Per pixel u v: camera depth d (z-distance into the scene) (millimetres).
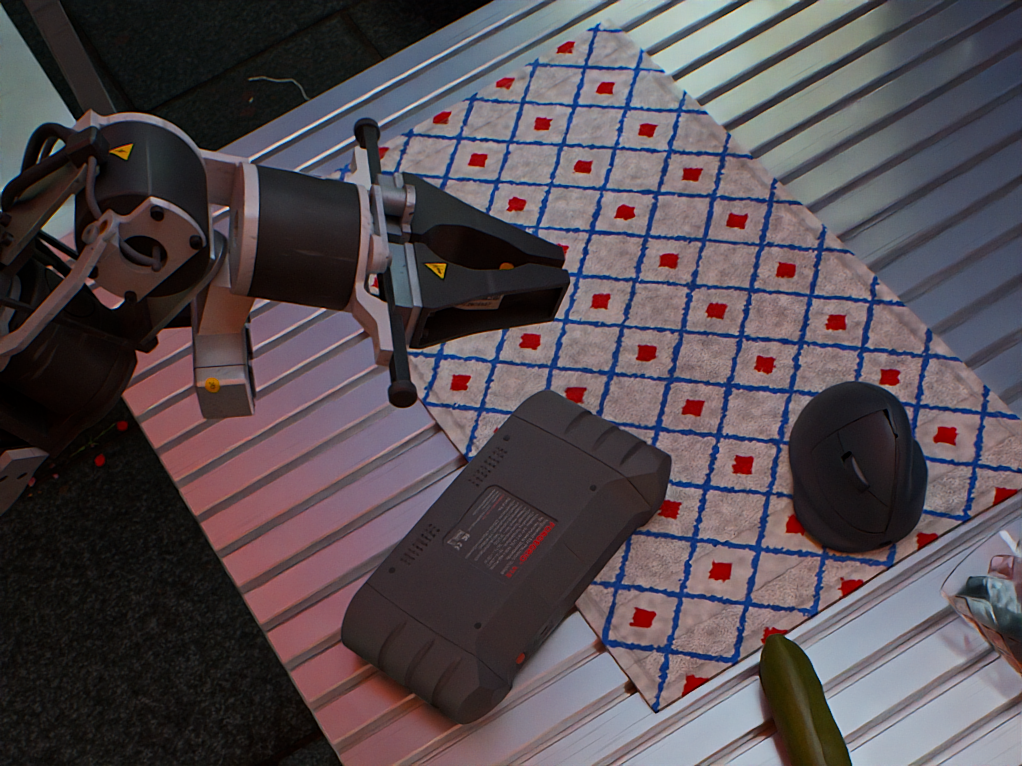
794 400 882
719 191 967
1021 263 908
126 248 527
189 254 543
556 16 1072
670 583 838
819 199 957
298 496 911
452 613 810
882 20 1020
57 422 603
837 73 1004
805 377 889
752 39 1031
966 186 942
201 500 921
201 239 536
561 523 823
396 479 905
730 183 968
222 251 569
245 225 542
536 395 865
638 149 995
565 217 977
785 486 856
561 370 919
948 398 866
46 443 606
